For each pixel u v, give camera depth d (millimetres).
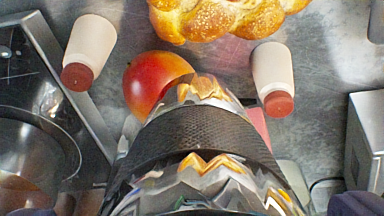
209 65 555
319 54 535
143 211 87
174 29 451
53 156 573
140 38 522
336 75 563
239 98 599
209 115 157
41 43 471
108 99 612
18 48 462
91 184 684
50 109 540
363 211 77
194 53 539
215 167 105
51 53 492
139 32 515
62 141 594
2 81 503
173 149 120
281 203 96
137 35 519
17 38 451
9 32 445
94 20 487
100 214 106
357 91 586
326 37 514
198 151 117
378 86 577
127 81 487
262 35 440
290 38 517
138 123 610
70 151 613
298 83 577
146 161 119
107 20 500
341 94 591
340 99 599
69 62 441
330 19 493
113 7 488
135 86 479
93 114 593
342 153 702
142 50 538
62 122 561
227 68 558
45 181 541
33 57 471
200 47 531
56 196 561
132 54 543
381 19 420
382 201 81
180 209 83
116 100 613
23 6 490
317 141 678
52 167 565
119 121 651
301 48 528
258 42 523
